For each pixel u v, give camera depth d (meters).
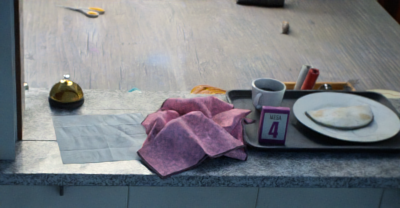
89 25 2.977
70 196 1.759
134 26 3.000
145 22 3.045
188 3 3.267
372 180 1.651
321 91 1.950
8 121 1.558
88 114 1.800
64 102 1.812
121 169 1.603
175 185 1.612
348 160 1.700
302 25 3.137
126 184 1.600
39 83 2.515
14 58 1.572
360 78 2.726
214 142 1.649
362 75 2.749
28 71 2.587
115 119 1.786
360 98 1.920
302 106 1.868
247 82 2.632
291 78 2.685
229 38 2.962
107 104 1.850
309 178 1.634
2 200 1.748
